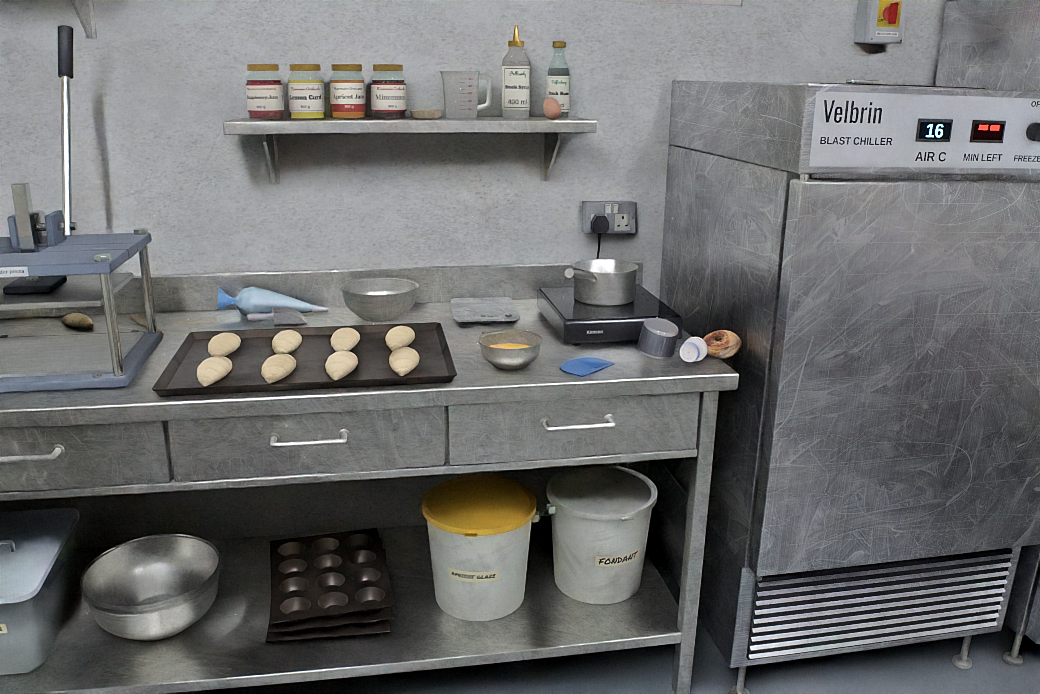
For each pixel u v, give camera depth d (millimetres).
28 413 1570
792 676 2209
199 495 2421
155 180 2140
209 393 1650
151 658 1915
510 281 2362
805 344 1728
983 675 2201
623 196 2368
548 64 2222
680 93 2206
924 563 2038
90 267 1599
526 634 2030
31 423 1577
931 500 1912
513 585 2079
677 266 2291
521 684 2179
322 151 2191
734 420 1967
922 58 2394
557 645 1991
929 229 1698
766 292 1777
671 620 2087
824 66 2352
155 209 2161
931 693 2138
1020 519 1980
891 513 1902
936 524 1936
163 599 2095
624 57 2250
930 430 1851
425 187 2266
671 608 2135
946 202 1686
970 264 1740
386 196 2255
